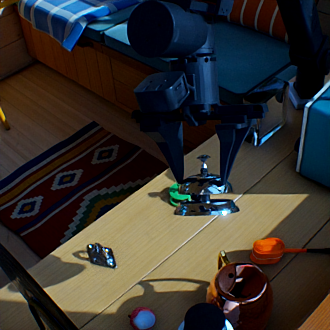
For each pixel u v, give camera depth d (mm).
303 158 862
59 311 402
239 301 611
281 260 765
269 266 759
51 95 2595
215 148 973
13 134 2370
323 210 834
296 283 731
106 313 717
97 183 2071
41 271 781
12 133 2377
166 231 827
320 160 837
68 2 2329
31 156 2237
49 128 2383
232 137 568
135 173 2100
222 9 559
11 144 2314
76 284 759
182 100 529
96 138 2290
